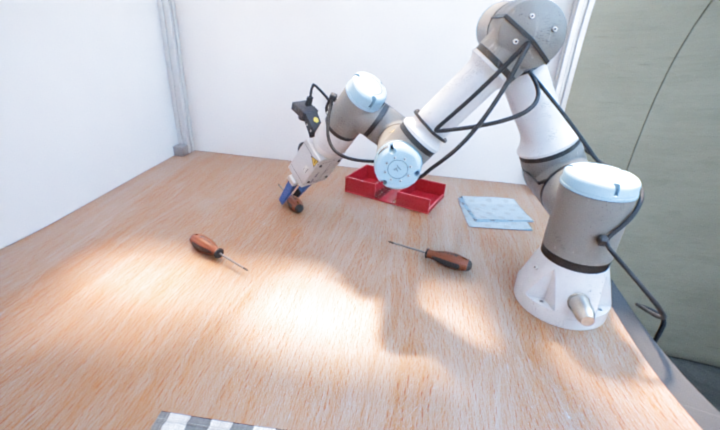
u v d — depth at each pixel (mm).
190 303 561
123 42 864
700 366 1667
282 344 499
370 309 563
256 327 524
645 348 521
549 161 585
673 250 1491
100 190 853
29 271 612
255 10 947
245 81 1027
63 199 763
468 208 862
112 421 399
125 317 531
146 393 429
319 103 1014
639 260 1529
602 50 1245
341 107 617
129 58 888
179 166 1027
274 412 415
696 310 1583
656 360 504
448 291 607
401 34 909
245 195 886
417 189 939
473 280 634
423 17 886
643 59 1240
